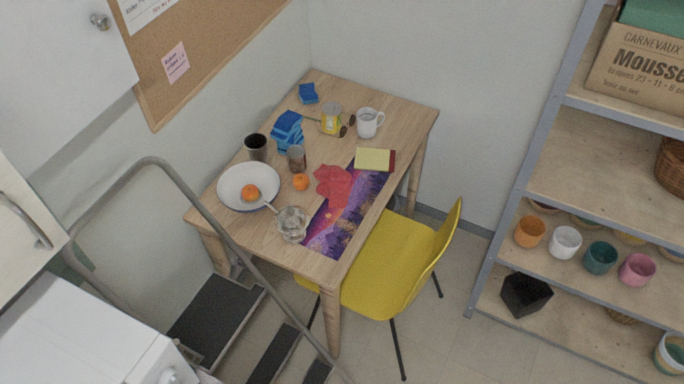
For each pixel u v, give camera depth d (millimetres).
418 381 2172
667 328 1752
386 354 2244
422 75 2044
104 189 1422
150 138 1514
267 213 1792
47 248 834
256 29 1771
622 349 2122
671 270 1866
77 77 1026
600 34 1432
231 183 1829
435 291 2423
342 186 1836
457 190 2443
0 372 1022
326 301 1784
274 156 1953
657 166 1574
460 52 1885
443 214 2616
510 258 1904
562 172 1628
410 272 1970
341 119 2069
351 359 2232
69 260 1235
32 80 942
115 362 1031
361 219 1772
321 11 2050
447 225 1890
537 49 1735
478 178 2318
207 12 1515
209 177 1876
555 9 1610
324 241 1719
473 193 2406
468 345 2264
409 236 2062
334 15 2034
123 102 1367
